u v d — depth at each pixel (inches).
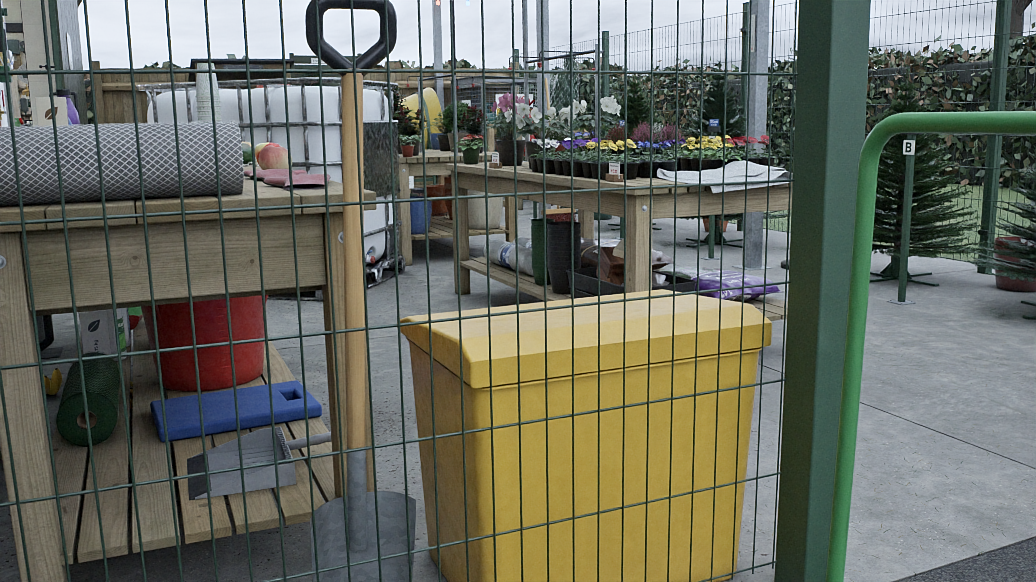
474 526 62.81
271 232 62.95
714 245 258.57
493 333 61.29
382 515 62.16
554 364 60.17
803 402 64.77
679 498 67.20
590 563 65.10
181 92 190.48
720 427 67.35
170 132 61.01
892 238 197.33
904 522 80.41
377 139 200.41
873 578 70.74
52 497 47.13
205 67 111.90
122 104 379.31
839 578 52.40
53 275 57.73
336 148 184.09
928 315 163.66
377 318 169.76
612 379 62.45
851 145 61.00
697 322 61.97
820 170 60.98
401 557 63.24
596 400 62.28
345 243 54.23
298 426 86.43
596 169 131.13
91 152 58.34
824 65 59.64
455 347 60.19
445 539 70.46
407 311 175.59
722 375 66.36
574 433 62.12
